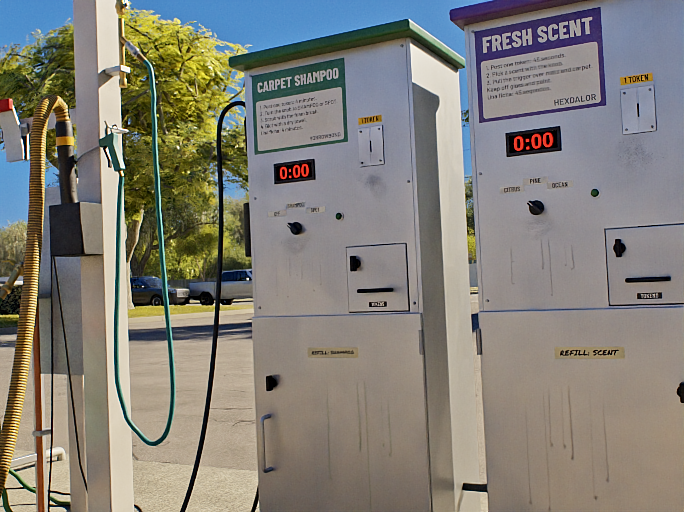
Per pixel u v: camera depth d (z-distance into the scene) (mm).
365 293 1968
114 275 2406
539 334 1751
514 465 1772
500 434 1789
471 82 1851
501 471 1786
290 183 2082
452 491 2001
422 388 1881
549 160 1761
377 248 1954
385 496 1921
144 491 3354
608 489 1676
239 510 3003
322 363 2011
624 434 1662
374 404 1940
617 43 1696
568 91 1743
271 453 2080
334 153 2021
